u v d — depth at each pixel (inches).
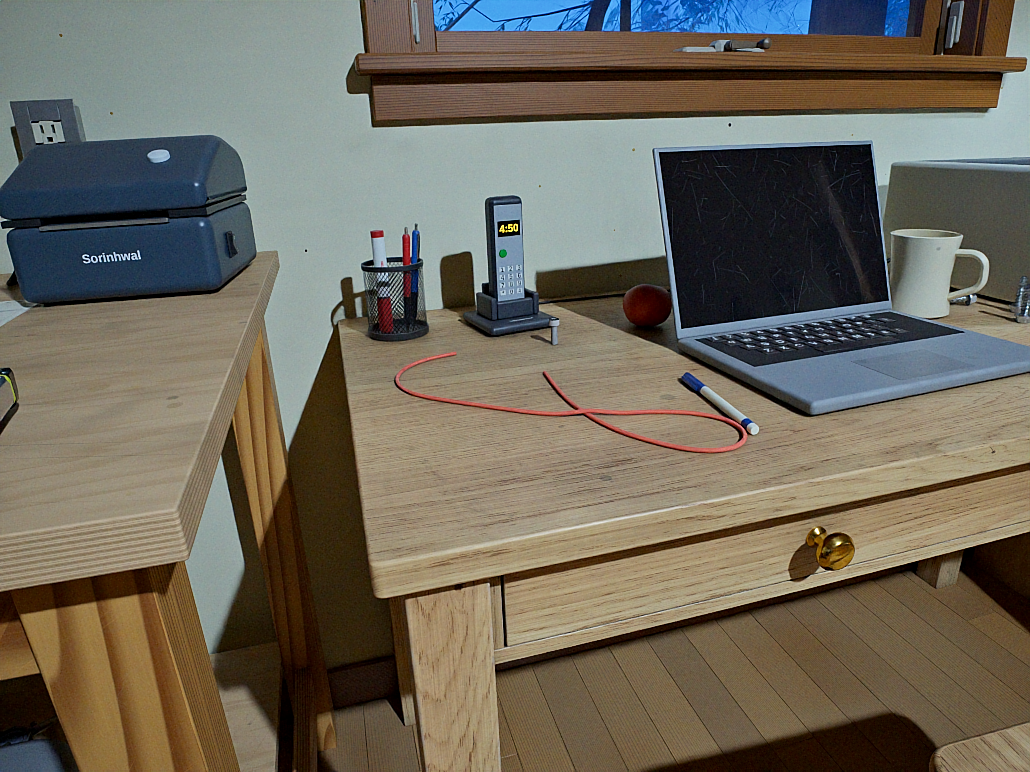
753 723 45.61
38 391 15.76
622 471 19.99
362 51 35.29
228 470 40.74
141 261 24.71
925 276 33.70
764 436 21.87
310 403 40.79
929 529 23.40
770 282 31.95
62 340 20.22
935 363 26.03
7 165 32.54
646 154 41.44
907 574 60.14
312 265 38.19
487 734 19.85
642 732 45.36
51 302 25.04
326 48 34.78
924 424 22.23
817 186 32.73
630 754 43.74
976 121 47.35
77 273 24.46
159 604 12.43
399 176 37.90
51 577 10.04
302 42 34.39
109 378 16.49
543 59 36.26
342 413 41.55
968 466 20.69
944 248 32.95
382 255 33.92
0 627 12.04
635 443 21.77
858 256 33.52
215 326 21.05
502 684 50.00
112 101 32.92
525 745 44.76
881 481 19.81
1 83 31.38
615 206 42.00
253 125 35.03
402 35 35.00
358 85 35.78
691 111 40.73
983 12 44.37
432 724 19.14
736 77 40.74
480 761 20.14
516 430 23.12
